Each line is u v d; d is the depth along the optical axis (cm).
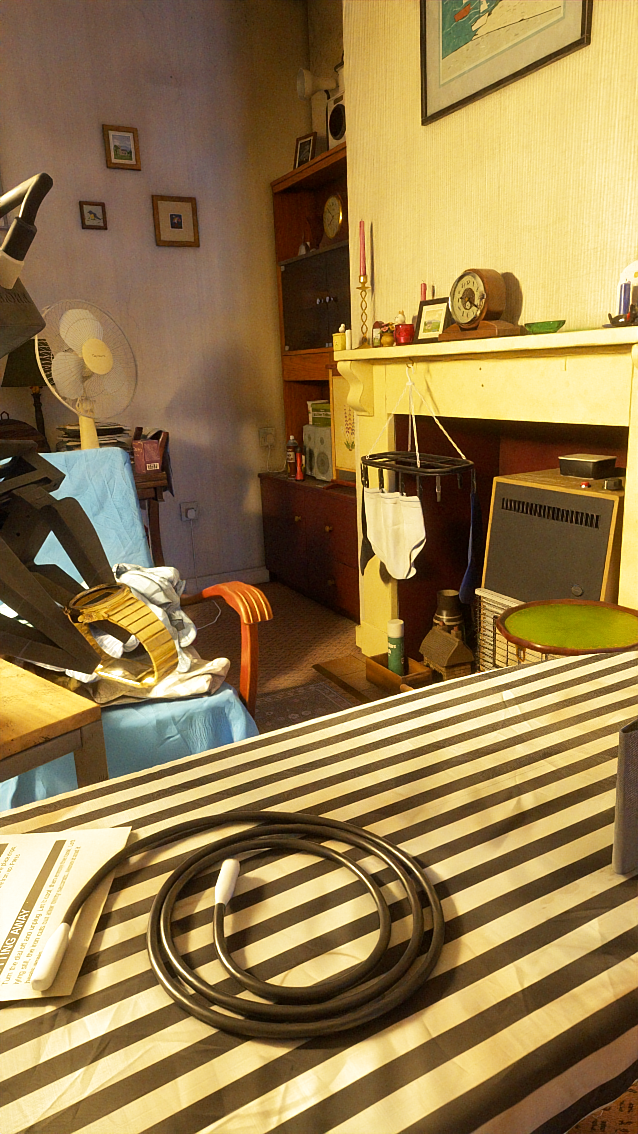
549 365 189.0
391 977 39.8
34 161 315.5
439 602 275.5
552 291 189.1
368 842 50.9
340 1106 34.0
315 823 53.8
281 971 41.5
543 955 41.9
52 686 83.7
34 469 41.7
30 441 42.0
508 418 204.8
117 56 322.0
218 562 389.9
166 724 169.2
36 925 45.6
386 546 244.0
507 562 210.7
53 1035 38.4
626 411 171.0
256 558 399.5
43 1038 38.3
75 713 76.7
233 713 175.9
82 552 38.3
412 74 223.6
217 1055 36.7
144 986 41.1
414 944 42.0
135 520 228.8
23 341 35.3
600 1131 112.6
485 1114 33.8
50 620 33.7
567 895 46.4
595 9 167.3
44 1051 37.5
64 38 312.0
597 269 176.3
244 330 371.1
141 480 266.9
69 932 44.9
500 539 212.9
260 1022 37.5
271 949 43.1
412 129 227.3
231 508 387.1
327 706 251.2
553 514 195.9
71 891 48.3
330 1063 36.0
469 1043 36.7
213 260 357.3
